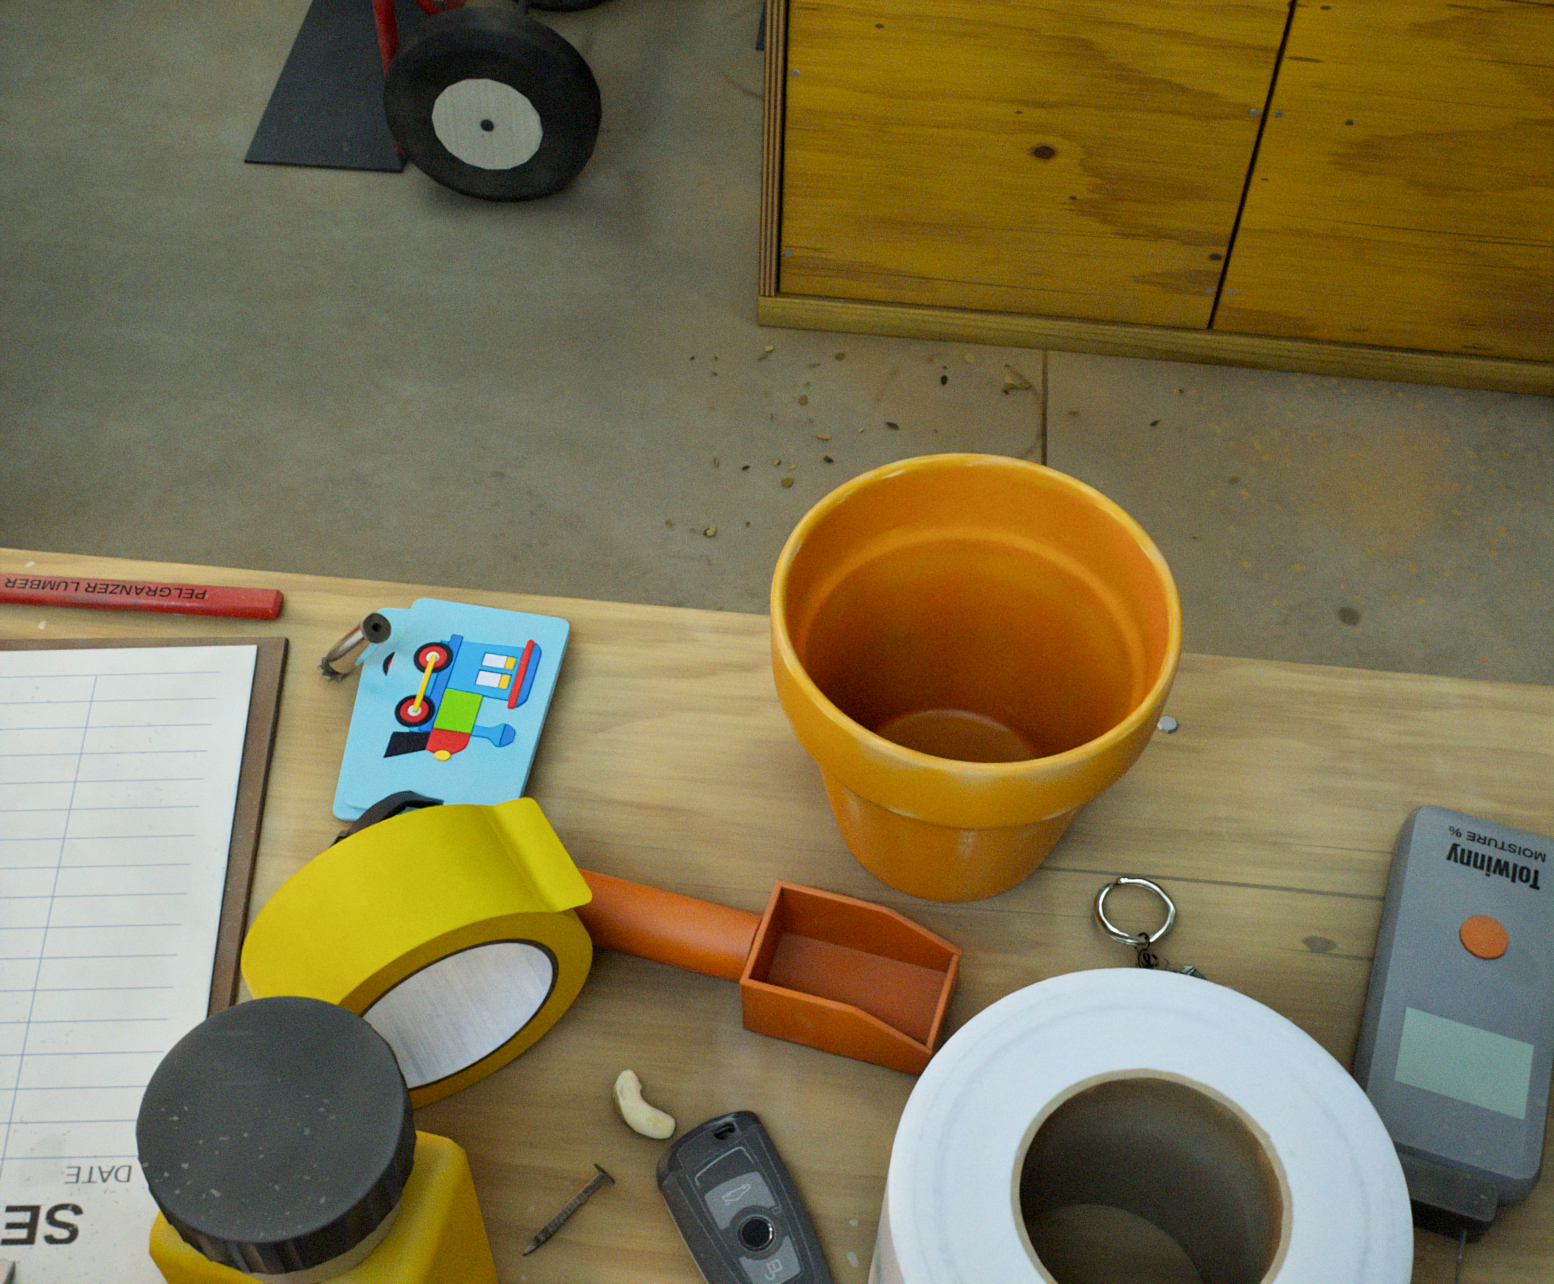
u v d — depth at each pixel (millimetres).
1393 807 779
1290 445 2151
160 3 2609
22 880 736
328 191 2373
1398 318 2151
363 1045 513
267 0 2617
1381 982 703
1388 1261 555
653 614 830
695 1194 660
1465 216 2032
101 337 2208
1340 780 786
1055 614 740
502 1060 694
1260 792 782
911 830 686
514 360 2199
